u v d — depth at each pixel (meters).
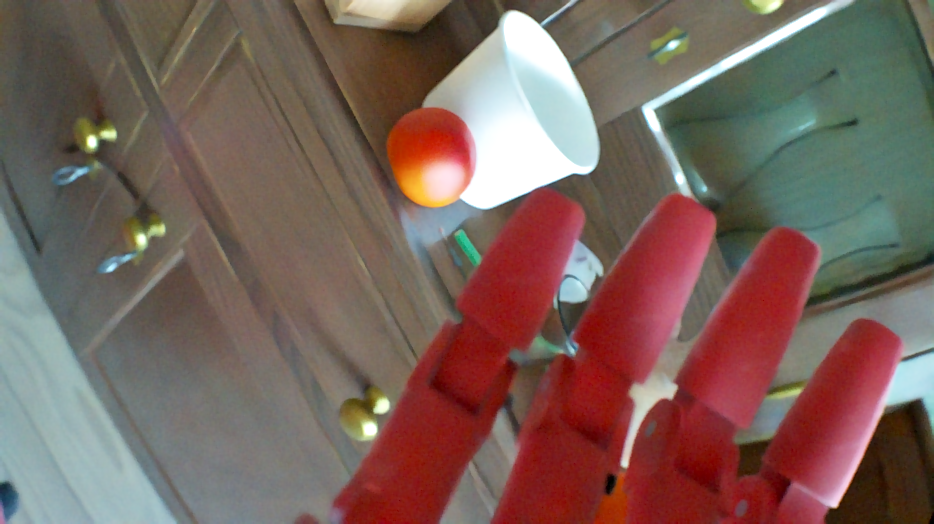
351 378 0.378
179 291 0.487
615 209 0.458
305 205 0.335
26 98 0.547
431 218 0.308
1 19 0.528
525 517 0.062
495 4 0.448
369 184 0.279
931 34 0.284
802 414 0.074
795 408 0.076
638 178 0.437
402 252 0.283
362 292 0.336
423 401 0.068
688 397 0.079
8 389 0.766
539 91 0.376
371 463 0.062
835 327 0.389
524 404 0.315
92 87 0.451
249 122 0.336
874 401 0.069
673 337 0.364
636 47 0.400
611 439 0.072
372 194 0.280
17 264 0.842
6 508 0.593
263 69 0.311
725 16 0.358
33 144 0.580
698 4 0.365
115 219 0.505
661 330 0.075
